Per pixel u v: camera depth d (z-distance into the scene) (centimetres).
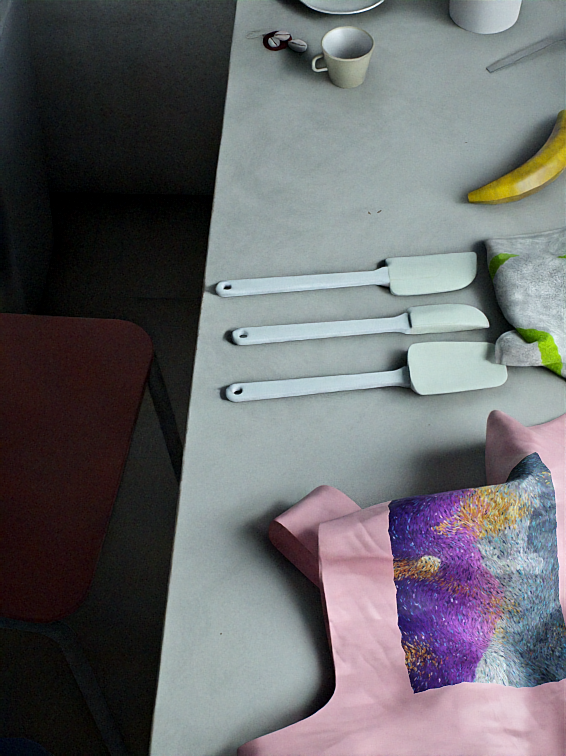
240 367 124.5
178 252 235.6
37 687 186.0
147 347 163.5
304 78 149.3
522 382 122.6
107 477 152.1
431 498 105.0
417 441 118.9
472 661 103.8
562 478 106.1
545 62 149.9
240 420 120.8
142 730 181.7
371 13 156.0
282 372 124.0
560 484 105.9
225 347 126.0
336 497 110.9
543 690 103.5
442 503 104.3
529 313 124.6
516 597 106.3
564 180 138.4
